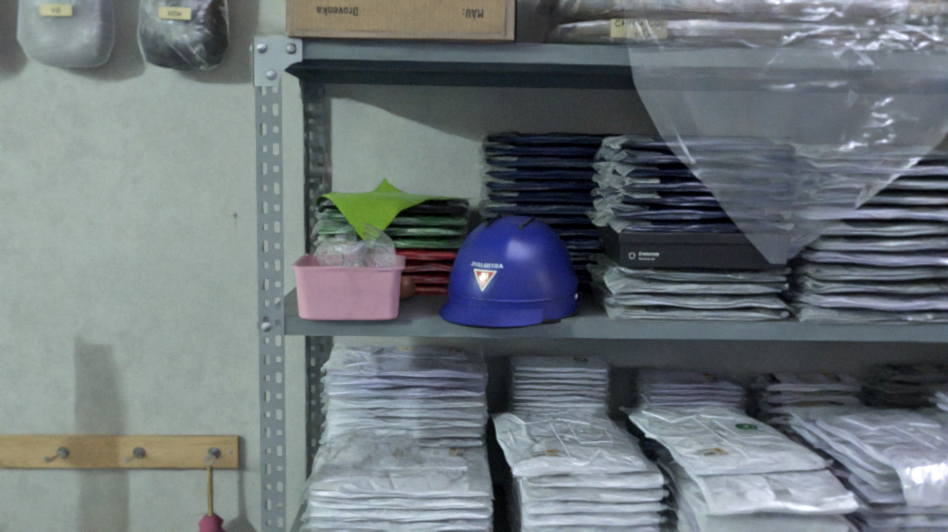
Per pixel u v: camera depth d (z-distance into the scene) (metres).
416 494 1.440
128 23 1.802
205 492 1.934
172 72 1.818
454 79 1.823
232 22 1.809
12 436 1.887
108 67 1.812
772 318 1.430
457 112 1.848
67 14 1.693
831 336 1.424
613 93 1.854
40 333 1.877
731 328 1.417
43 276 1.862
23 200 1.841
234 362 1.900
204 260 1.869
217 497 1.937
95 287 1.869
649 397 1.774
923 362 1.952
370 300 1.362
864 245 1.400
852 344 1.941
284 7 1.809
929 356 1.951
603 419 1.710
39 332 1.877
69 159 1.833
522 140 1.639
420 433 1.683
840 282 1.418
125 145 1.833
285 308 1.464
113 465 1.901
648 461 1.556
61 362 1.887
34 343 1.880
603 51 1.354
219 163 1.844
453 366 1.694
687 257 1.389
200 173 1.846
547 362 1.819
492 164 1.637
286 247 1.872
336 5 1.303
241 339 1.894
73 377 1.892
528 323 1.349
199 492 1.934
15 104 1.815
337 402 1.670
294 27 1.311
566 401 1.797
